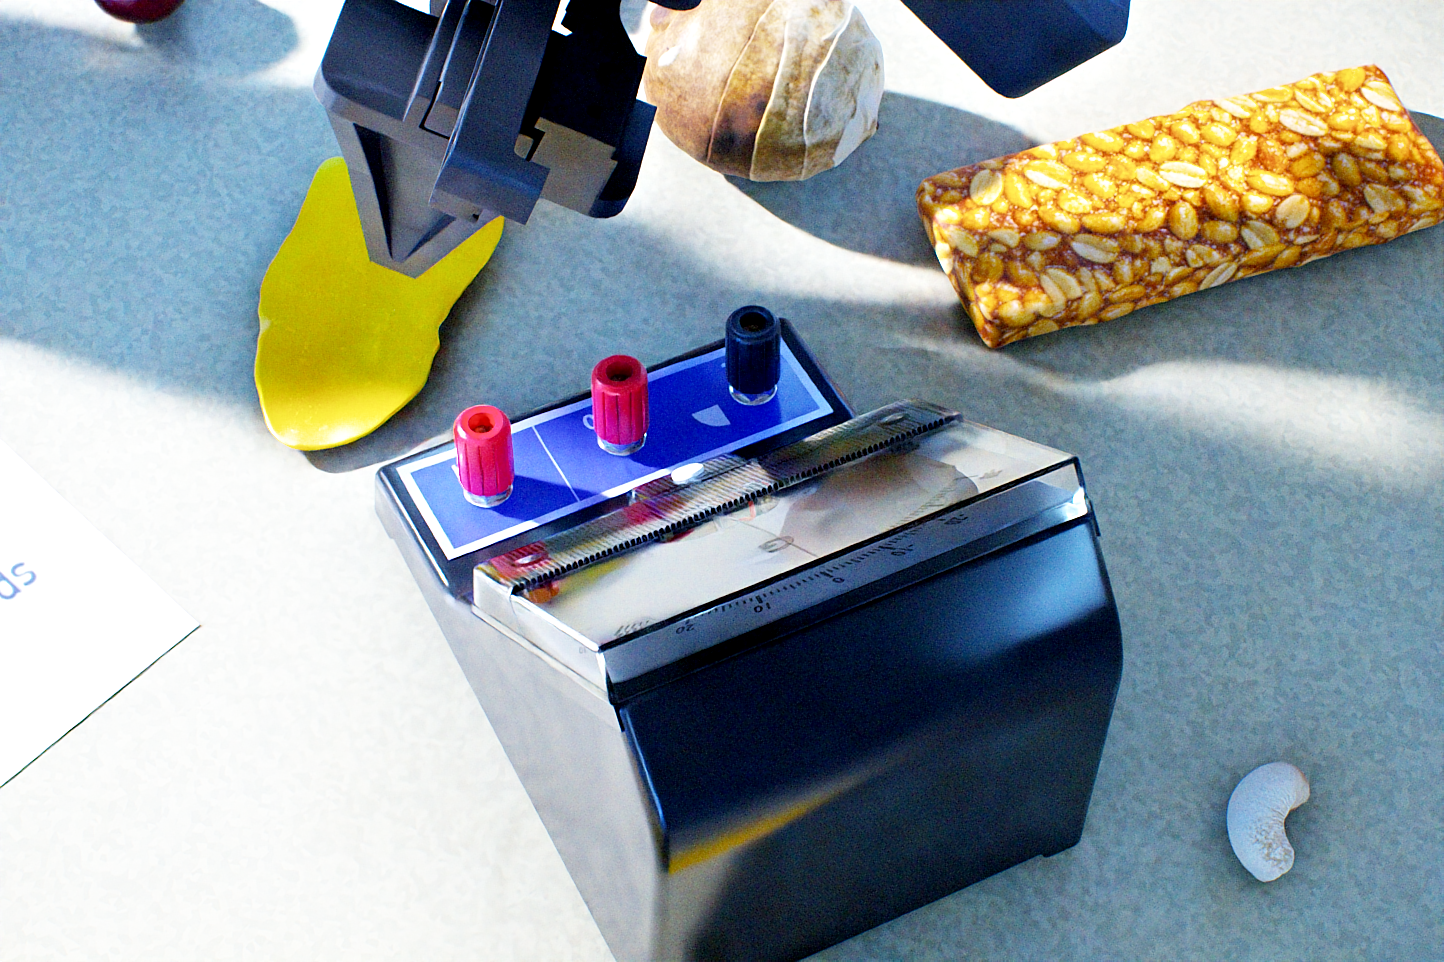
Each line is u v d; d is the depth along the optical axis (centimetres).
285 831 64.1
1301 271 73.3
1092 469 69.9
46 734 64.9
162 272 71.3
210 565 67.3
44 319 70.5
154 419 69.2
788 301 71.9
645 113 59.8
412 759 65.1
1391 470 70.4
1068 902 64.2
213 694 65.7
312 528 68.0
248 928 62.9
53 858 63.4
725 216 73.1
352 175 62.2
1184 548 69.0
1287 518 69.6
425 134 57.6
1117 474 69.9
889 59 75.9
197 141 73.4
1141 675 67.2
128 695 65.5
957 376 71.1
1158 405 71.0
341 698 65.8
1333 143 73.4
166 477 68.4
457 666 66.4
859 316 71.8
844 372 70.9
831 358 71.1
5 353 69.9
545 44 57.0
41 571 66.9
